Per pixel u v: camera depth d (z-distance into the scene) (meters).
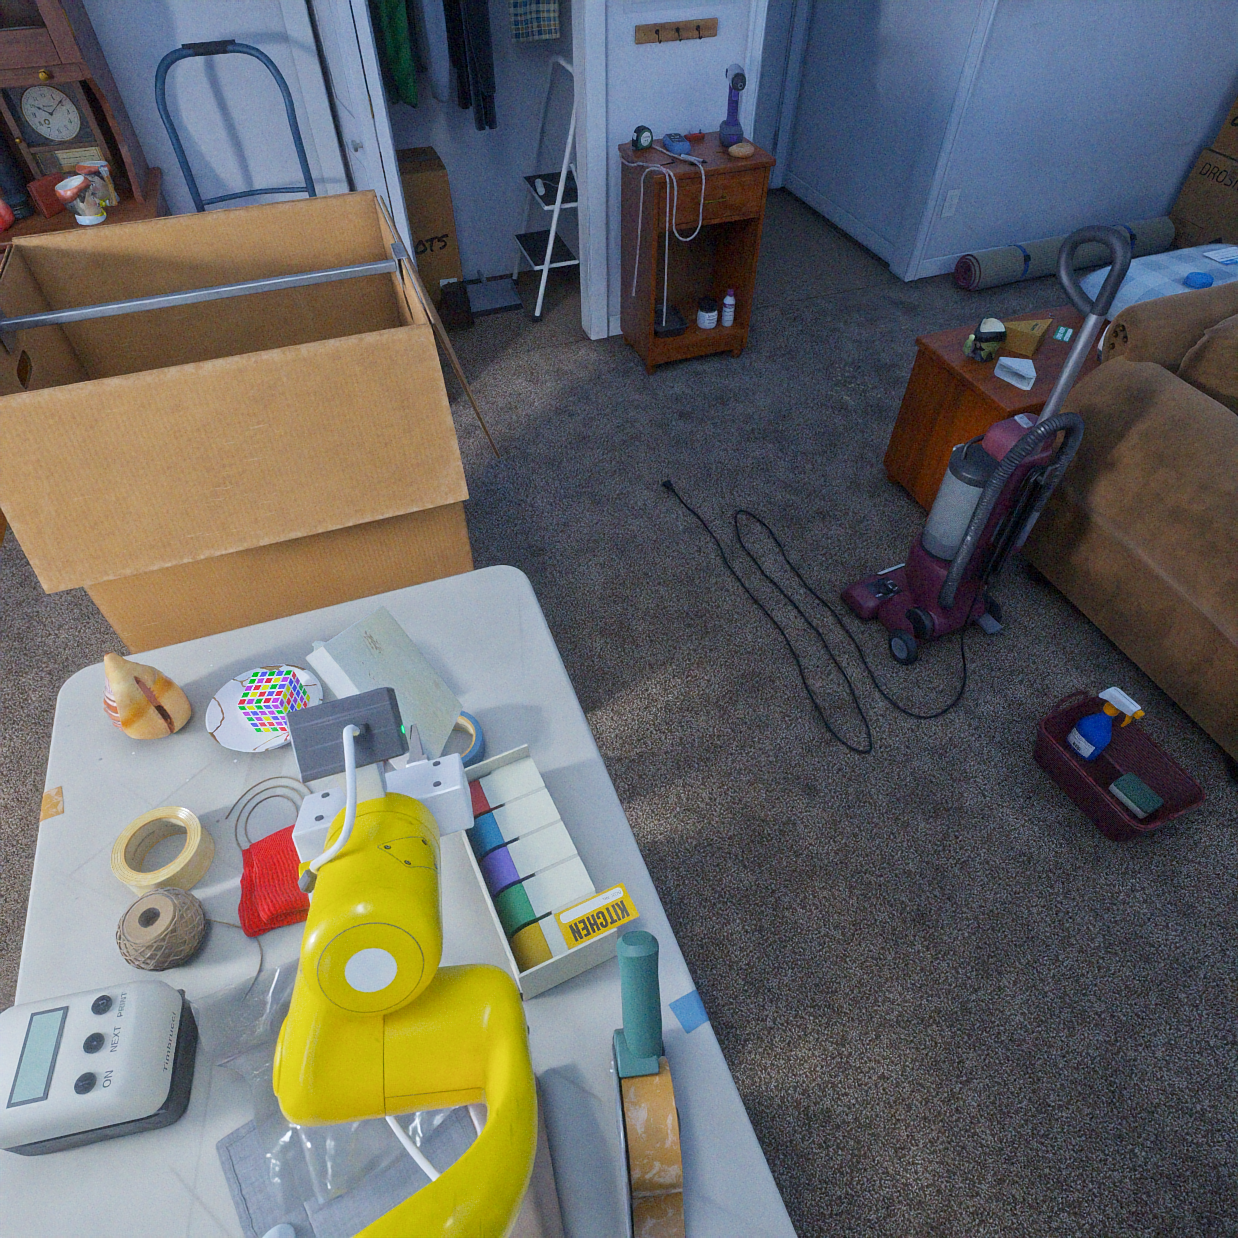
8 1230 0.773
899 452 2.593
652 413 3.009
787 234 4.093
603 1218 0.776
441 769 0.587
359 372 1.105
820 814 1.881
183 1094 0.832
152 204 2.233
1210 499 1.677
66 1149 0.817
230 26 2.276
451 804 0.557
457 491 1.222
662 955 0.944
